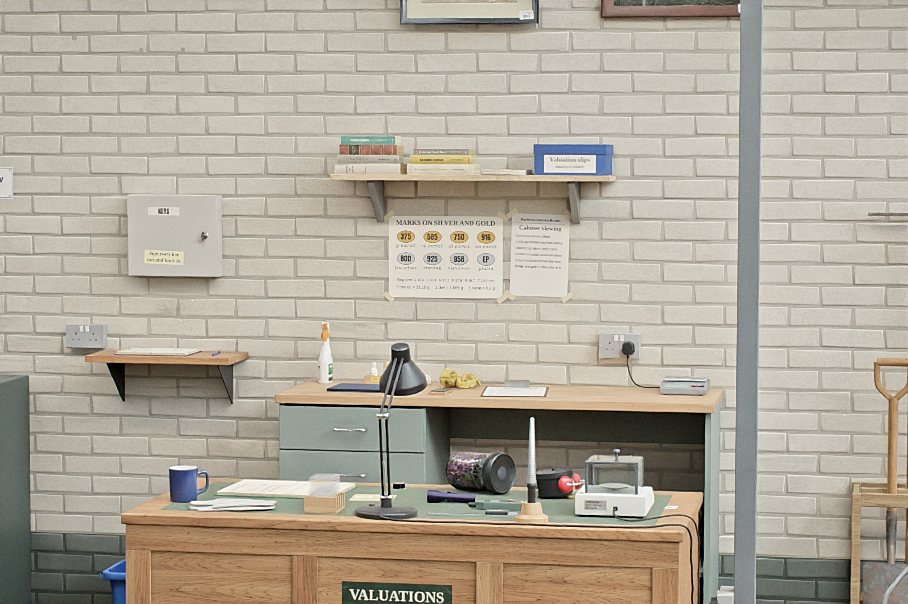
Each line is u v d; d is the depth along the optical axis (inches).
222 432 339.21
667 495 261.39
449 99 330.13
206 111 336.56
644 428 327.45
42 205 341.80
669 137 325.14
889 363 314.93
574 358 329.38
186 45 336.42
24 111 341.43
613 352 326.65
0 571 332.04
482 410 331.36
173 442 340.63
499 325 331.03
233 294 337.62
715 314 325.48
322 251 334.86
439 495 254.94
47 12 339.83
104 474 342.92
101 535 343.61
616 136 326.43
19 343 343.79
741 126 255.63
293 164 334.75
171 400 340.26
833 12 319.97
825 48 320.51
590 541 238.57
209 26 335.61
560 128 327.63
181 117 337.30
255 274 336.86
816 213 322.15
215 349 338.60
